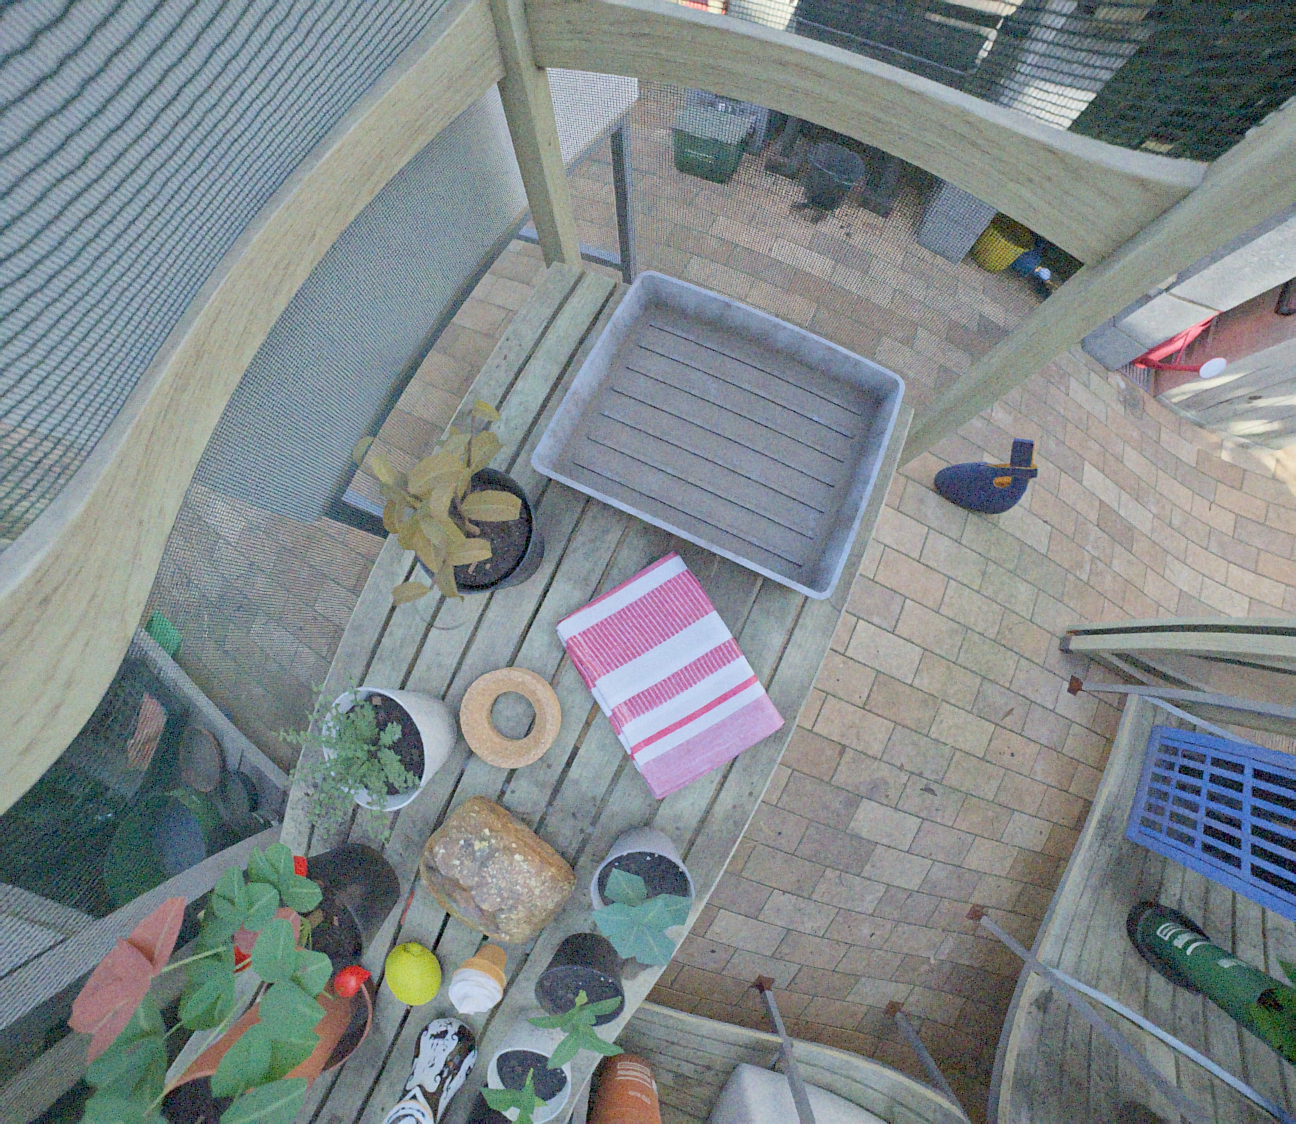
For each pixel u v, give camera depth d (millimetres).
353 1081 431
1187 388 1286
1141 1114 771
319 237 298
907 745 1219
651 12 281
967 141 280
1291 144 218
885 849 1170
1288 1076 801
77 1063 440
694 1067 801
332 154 258
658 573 528
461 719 489
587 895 485
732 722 503
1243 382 1191
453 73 305
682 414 567
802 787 1205
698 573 543
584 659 509
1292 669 797
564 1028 353
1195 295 1033
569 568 545
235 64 235
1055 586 1284
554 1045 386
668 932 477
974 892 1132
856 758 1215
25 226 202
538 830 865
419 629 534
